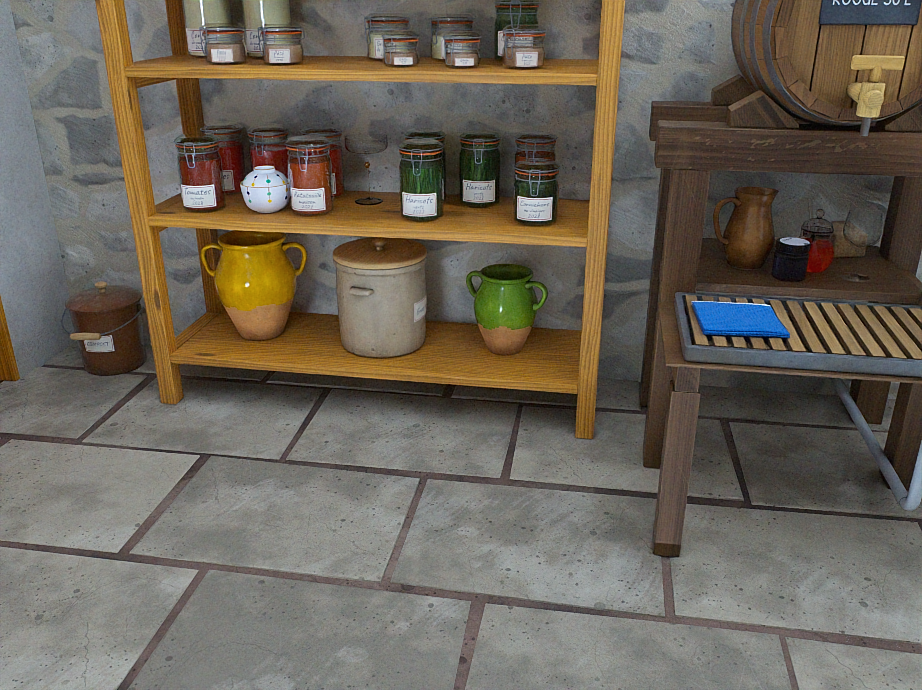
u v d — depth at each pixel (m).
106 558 1.603
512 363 2.069
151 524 1.703
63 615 1.453
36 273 2.351
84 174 2.336
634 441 1.997
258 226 1.931
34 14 2.177
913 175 1.541
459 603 1.482
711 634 1.408
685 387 1.452
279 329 2.208
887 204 2.006
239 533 1.667
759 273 1.827
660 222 1.959
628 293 2.205
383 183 2.199
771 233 1.812
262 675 1.326
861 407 2.056
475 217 1.965
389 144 2.155
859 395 2.045
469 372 2.022
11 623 1.434
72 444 1.996
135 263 2.422
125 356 2.324
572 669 1.338
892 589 1.511
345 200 2.117
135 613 1.458
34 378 2.315
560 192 2.129
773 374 2.226
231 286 2.093
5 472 1.874
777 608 1.466
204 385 2.274
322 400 2.204
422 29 2.028
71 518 1.715
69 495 1.792
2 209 2.201
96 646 1.385
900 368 1.378
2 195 2.197
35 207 2.329
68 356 2.452
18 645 1.387
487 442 1.998
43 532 1.671
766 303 1.645
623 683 1.311
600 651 1.374
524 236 1.833
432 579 1.538
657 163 1.610
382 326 2.052
